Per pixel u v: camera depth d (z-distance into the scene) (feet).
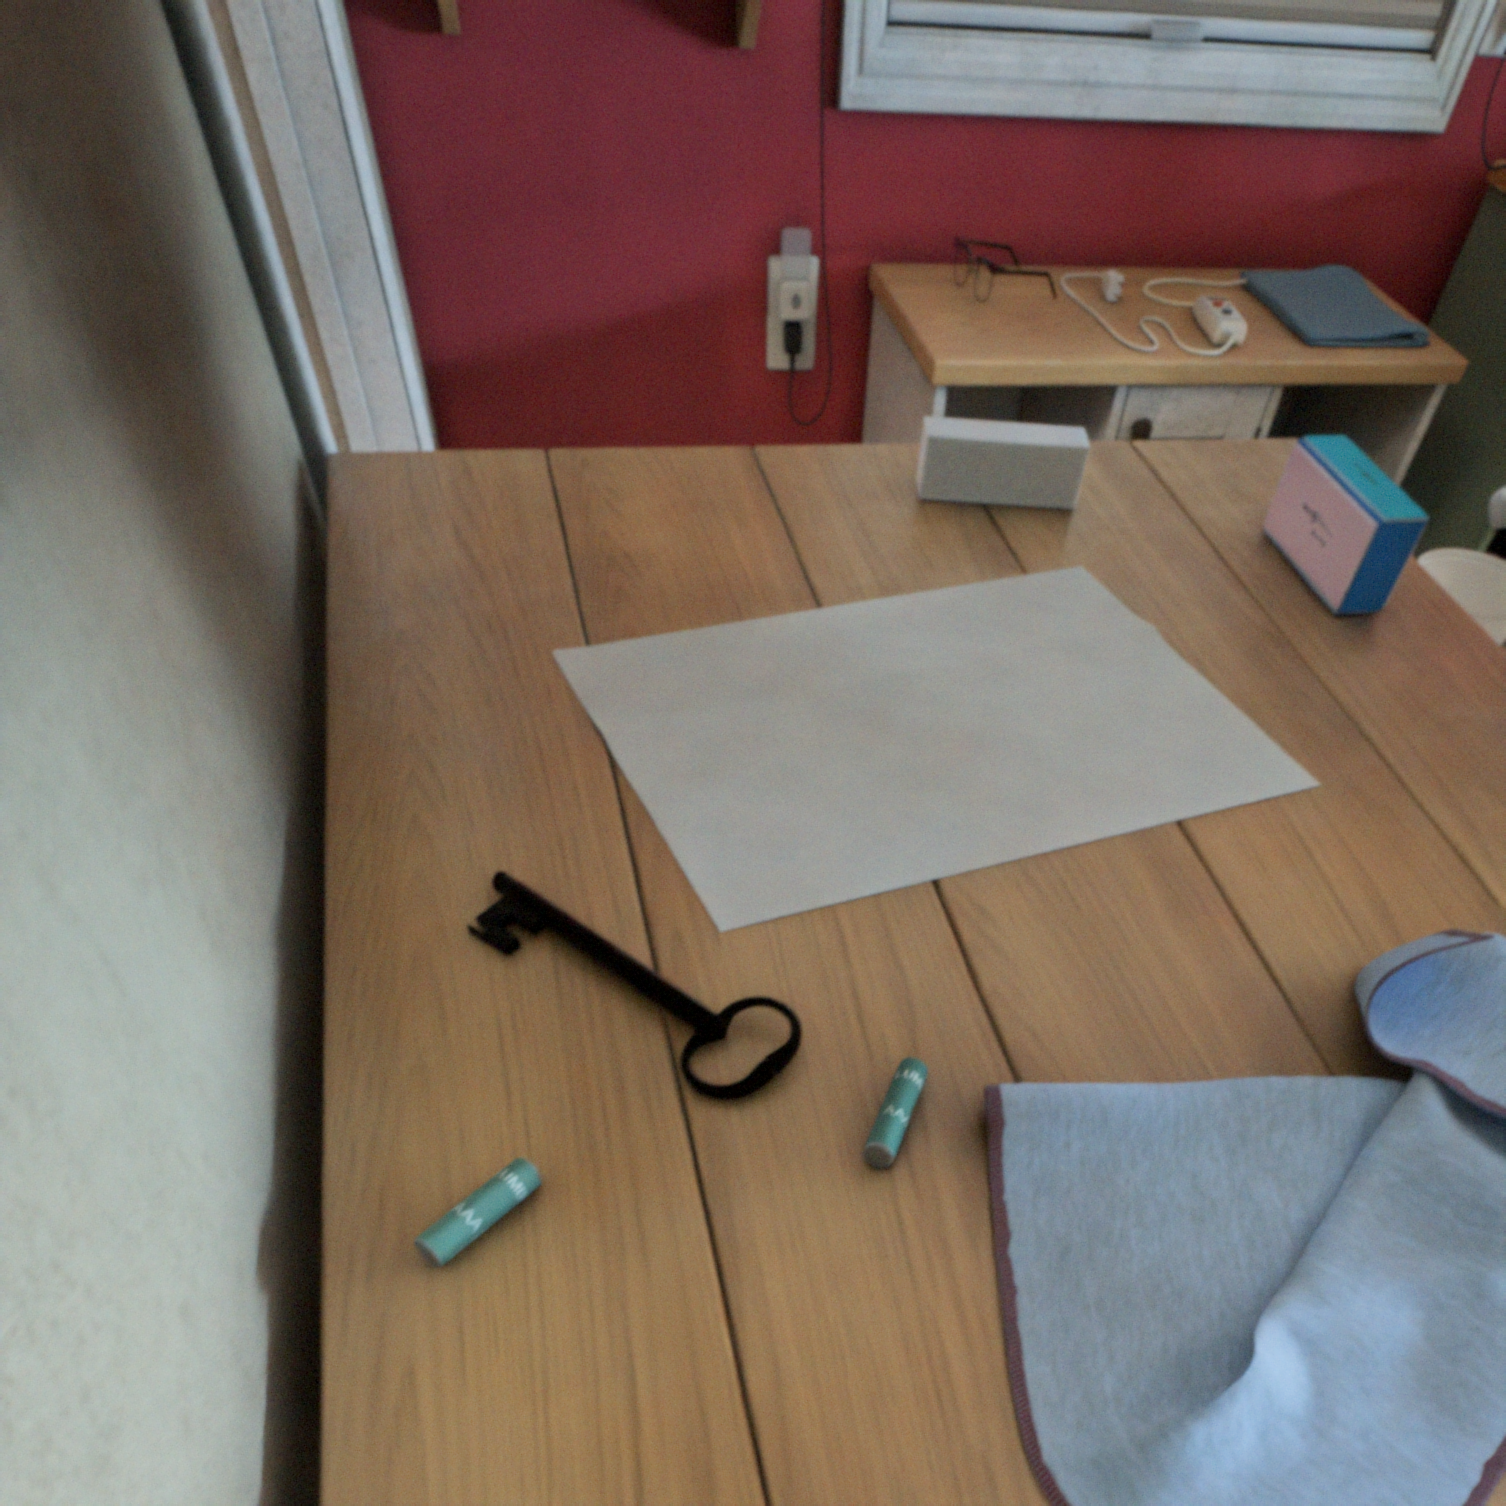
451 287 4.664
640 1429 0.843
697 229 4.658
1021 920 1.181
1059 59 4.400
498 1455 0.824
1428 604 1.611
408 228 4.476
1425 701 1.470
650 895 1.162
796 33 4.213
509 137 4.304
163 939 0.795
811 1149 0.997
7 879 0.593
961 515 1.657
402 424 3.796
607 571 1.502
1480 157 4.981
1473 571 5.362
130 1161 0.682
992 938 1.163
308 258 3.362
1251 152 4.802
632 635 1.423
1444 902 1.247
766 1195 0.967
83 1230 0.610
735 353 5.068
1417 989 1.121
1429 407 4.875
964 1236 0.958
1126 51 4.420
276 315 1.520
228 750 1.030
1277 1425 0.863
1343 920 1.218
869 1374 0.881
